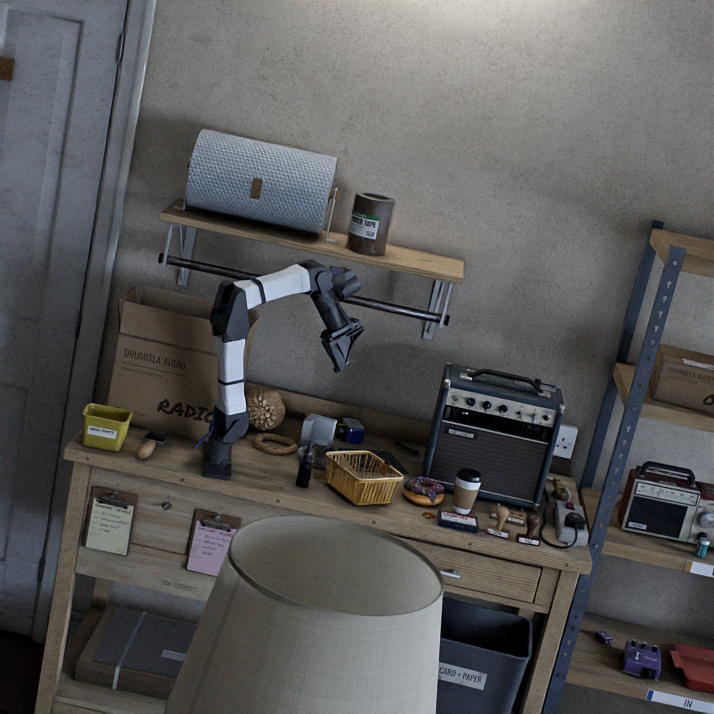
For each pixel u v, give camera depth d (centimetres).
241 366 326.5
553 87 353.6
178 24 357.6
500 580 328.4
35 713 349.2
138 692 356.7
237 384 327.7
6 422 392.5
